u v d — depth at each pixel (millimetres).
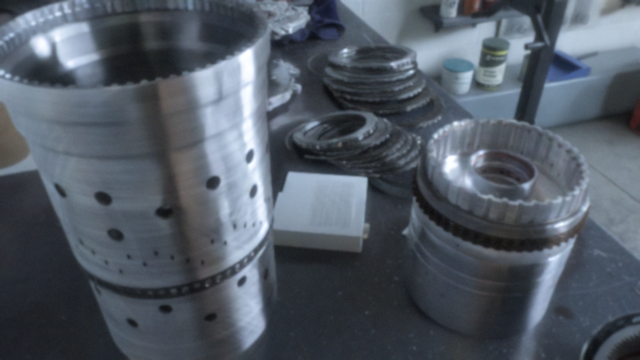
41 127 327
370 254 664
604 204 2109
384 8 2203
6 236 692
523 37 2536
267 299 517
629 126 2615
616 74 2540
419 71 1118
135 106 309
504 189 500
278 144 879
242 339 500
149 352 474
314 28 1293
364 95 976
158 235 380
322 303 599
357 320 579
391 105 960
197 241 397
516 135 578
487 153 552
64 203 377
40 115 314
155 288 414
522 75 2428
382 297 606
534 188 531
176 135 334
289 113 967
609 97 2619
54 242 683
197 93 323
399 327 571
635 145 2473
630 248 1900
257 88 378
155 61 490
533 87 1924
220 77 330
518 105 2019
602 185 2214
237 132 374
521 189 501
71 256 662
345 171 814
